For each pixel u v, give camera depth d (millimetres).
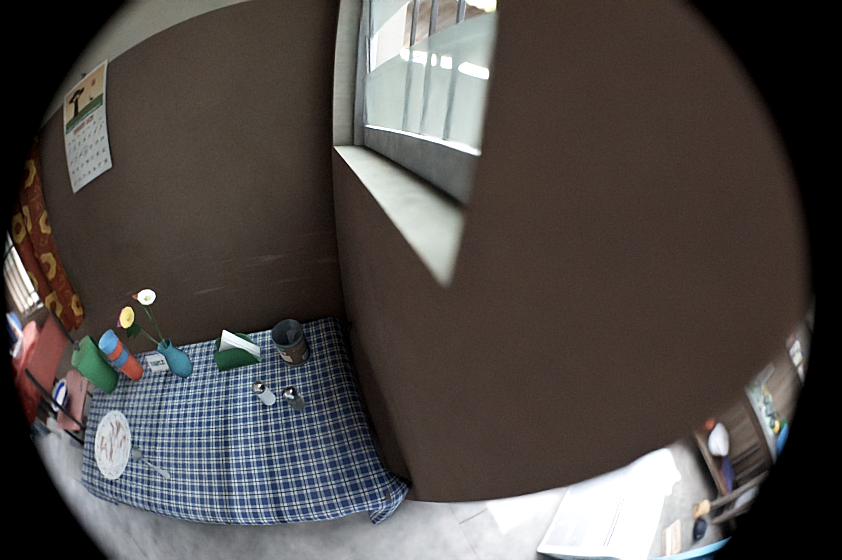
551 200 64
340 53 436
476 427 135
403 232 196
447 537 708
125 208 420
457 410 158
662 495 325
